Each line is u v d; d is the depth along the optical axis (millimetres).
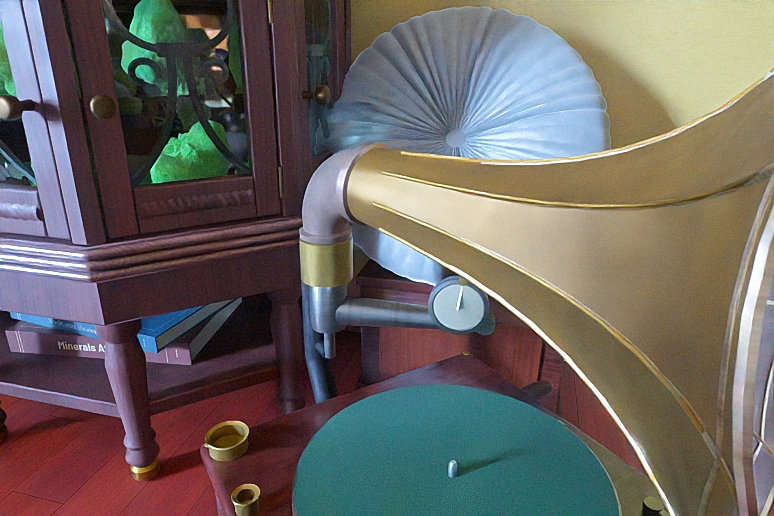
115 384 625
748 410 162
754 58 748
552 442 463
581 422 799
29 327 770
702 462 215
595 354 306
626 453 739
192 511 641
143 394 646
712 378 207
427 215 406
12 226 567
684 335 230
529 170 370
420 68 735
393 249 710
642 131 815
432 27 747
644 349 257
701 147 271
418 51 742
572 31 794
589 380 327
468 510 394
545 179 353
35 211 548
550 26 799
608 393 311
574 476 427
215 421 795
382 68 749
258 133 602
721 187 230
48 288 587
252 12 560
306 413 530
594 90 702
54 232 555
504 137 708
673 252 249
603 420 804
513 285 359
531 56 709
